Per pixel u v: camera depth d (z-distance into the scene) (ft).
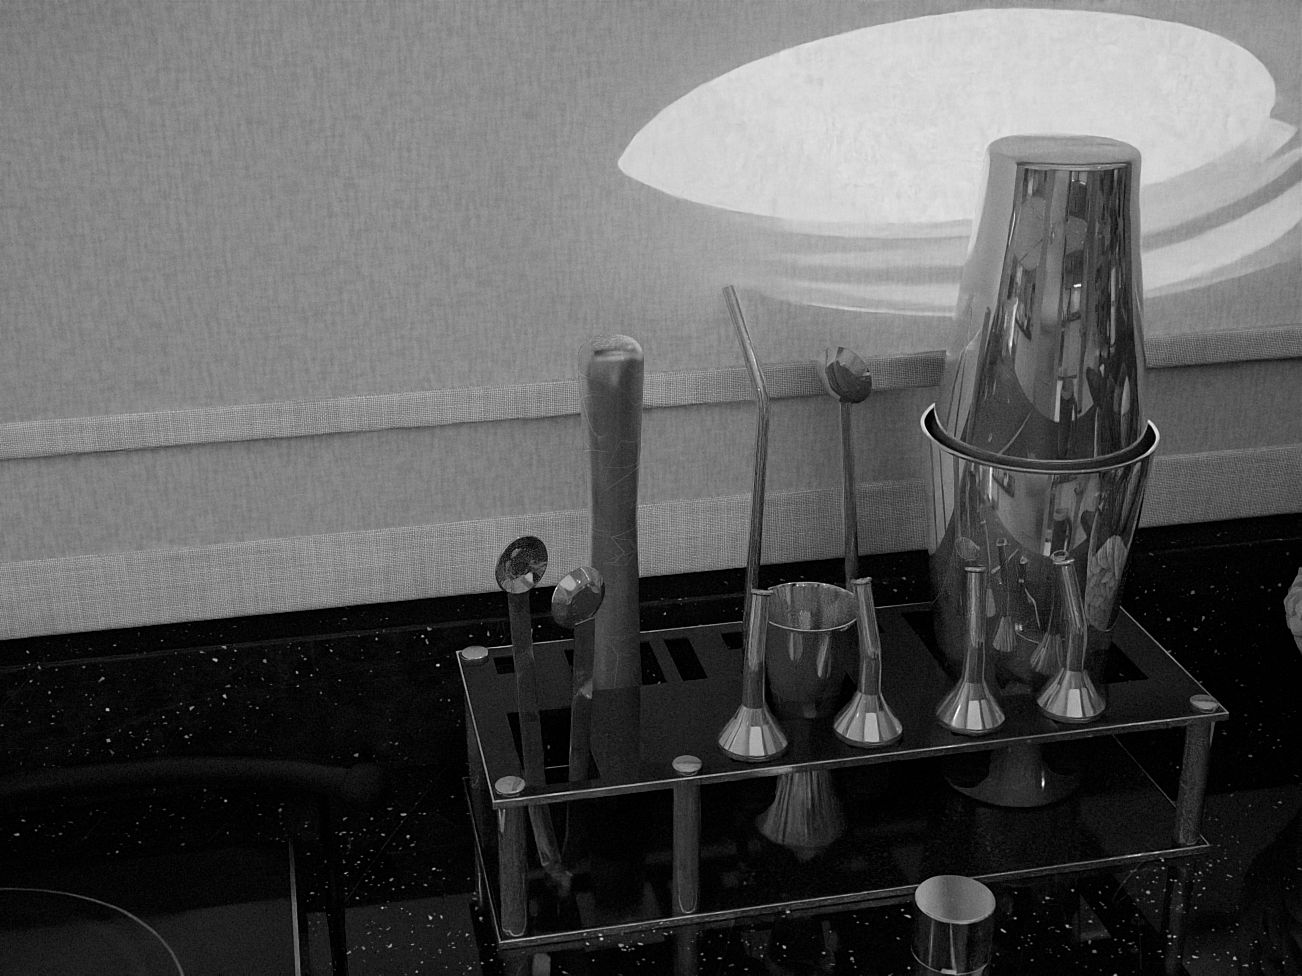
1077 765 2.336
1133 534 2.341
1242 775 2.578
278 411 2.367
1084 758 2.349
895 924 2.260
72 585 2.422
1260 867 2.371
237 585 2.473
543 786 2.158
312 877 2.356
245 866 2.351
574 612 2.099
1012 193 2.172
